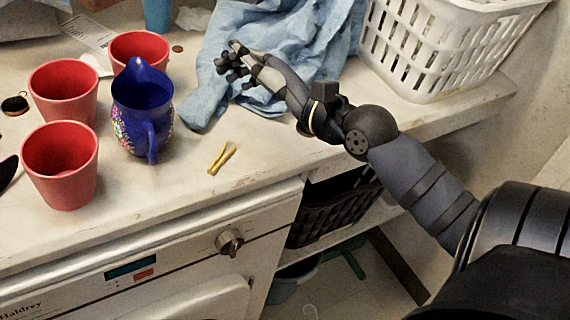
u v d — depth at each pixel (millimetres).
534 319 168
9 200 677
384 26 964
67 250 665
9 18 888
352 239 1773
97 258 703
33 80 723
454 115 1032
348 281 1725
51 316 738
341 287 1704
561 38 1002
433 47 878
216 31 949
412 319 218
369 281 1740
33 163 655
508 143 1200
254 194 836
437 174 549
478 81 1062
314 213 1095
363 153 578
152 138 676
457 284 218
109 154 768
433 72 923
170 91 731
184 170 773
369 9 984
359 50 1068
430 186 543
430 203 546
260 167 806
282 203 870
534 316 169
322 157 860
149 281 818
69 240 660
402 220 1660
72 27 976
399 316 1663
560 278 190
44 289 680
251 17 956
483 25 847
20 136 760
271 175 812
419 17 868
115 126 715
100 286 750
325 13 907
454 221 536
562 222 220
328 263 1762
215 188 765
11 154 689
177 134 823
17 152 737
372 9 1108
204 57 908
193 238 793
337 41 930
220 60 692
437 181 547
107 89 869
